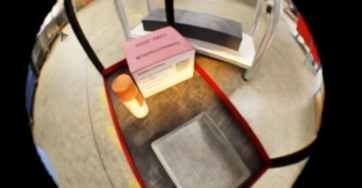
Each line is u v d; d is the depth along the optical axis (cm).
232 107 43.5
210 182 32.5
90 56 45.3
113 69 59.4
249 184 27.8
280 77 70.7
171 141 41.3
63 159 45.0
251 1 211.3
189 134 42.3
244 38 71.3
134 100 35.6
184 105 48.5
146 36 46.9
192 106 48.1
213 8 137.2
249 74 64.8
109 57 89.3
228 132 41.6
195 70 57.6
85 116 62.7
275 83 68.0
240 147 38.0
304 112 51.9
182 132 42.8
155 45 43.0
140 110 41.8
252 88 66.9
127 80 31.2
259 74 72.5
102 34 115.5
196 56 82.6
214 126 40.0
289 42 104.1
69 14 23.1
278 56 83.9
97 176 43.8
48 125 57.6
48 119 60.7
